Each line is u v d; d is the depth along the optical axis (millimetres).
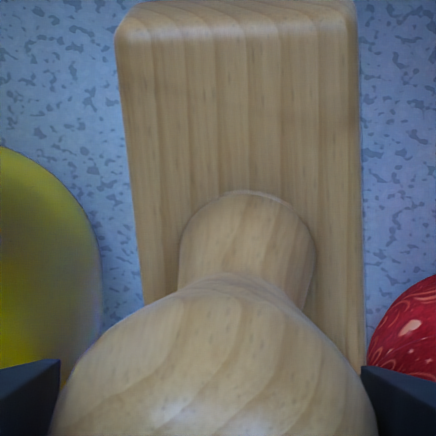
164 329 100
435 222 252
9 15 248
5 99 259
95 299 247
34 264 224
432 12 228
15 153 260
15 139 264
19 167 252
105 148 260
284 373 97
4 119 261
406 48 233
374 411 117
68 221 249
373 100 240
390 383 111
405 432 106
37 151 264
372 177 249
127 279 277
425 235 254
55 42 249
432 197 249
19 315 210
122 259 275
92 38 246
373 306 267
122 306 282
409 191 249
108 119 256
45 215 241
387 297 264
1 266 214
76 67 251
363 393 104
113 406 96
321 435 95
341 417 98
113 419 95
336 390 99
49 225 239
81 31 246
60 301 225
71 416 99
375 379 116
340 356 105
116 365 99
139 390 95
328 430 96
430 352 224
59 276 230
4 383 105
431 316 239
